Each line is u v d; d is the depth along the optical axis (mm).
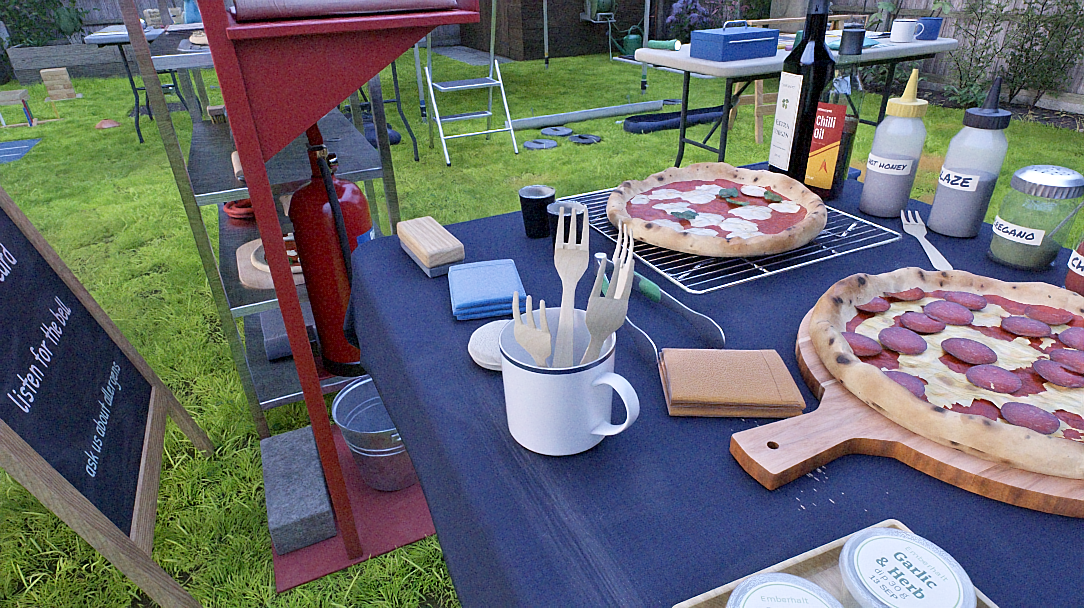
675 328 603
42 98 6387
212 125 1880
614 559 372
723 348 569
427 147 4086
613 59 7483
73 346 1160
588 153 3844
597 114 4657
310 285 1175
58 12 6965
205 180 1375
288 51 839
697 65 2202
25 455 869
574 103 5211
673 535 387
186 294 2332
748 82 2512
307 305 1970
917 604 301
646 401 505
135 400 1298
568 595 352
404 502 1390
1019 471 402
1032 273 683
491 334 560
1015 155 3557
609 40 7492
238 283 1528
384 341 645
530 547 382
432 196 3240
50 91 6192
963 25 4994
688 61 2244
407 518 1349
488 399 514
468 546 439
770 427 447
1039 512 393
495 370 550
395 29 884
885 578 314
